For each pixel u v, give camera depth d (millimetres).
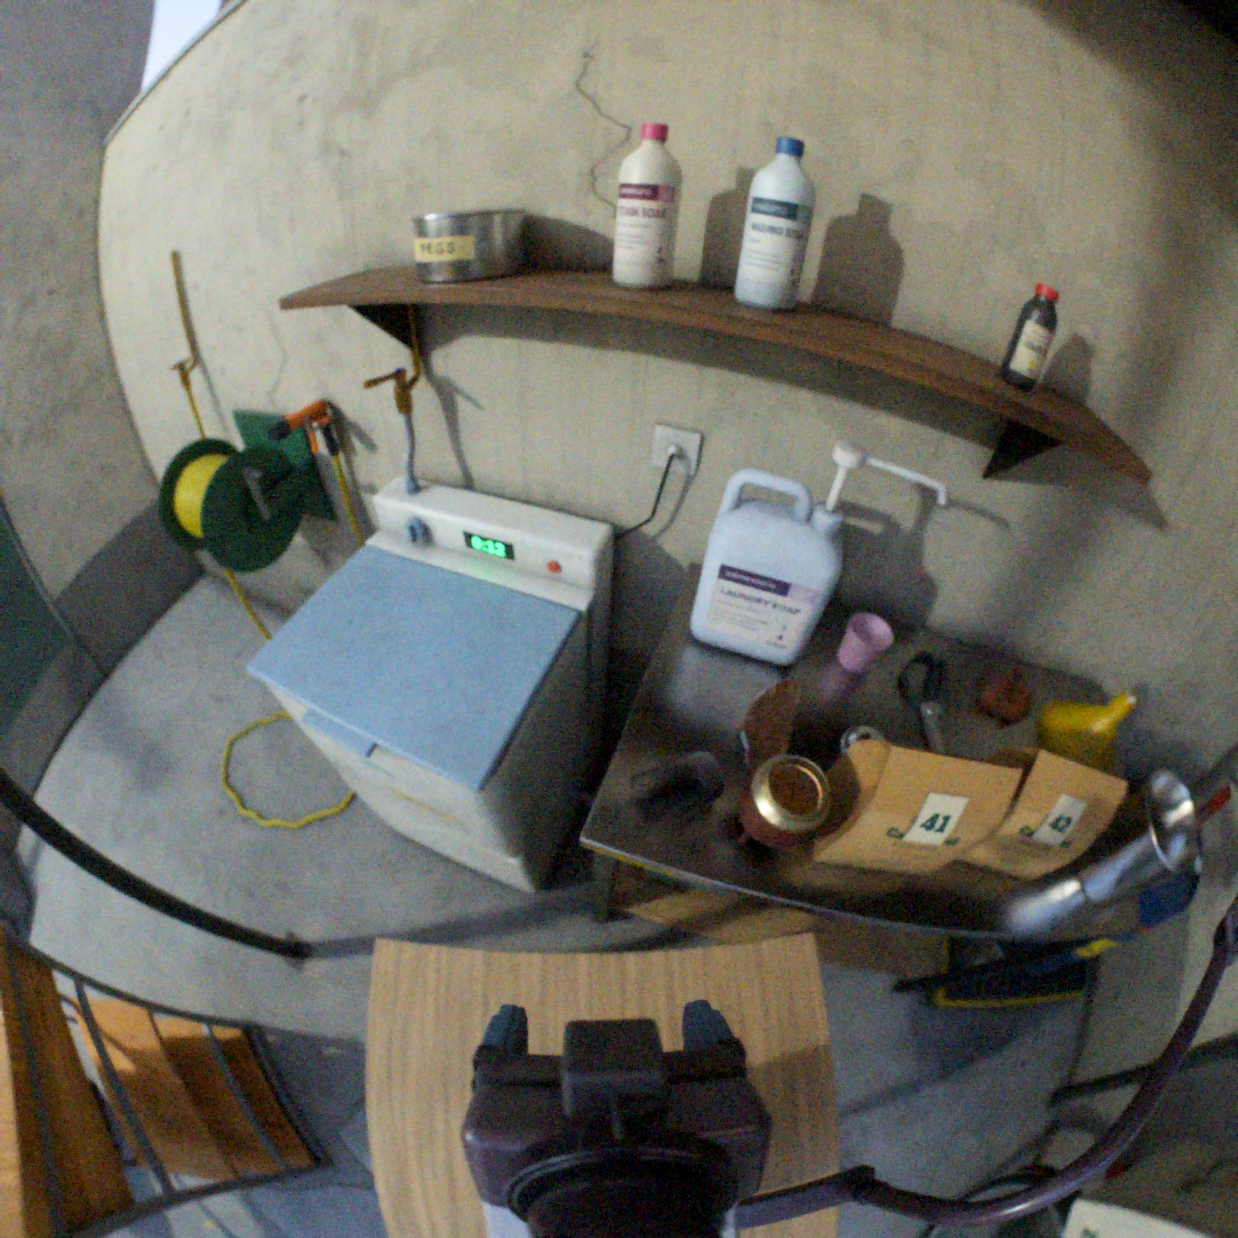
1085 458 522
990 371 453
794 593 628
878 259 483
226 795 1223
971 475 624
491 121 475
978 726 666
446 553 905
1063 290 394
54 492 985
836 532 603
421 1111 313
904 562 766
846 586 842
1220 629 521
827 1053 390
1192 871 501
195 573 1869
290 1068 682
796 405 660
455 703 673
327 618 764
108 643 1410
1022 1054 716
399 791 806
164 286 802
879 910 474
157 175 514
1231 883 378
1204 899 483
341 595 805
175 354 975
